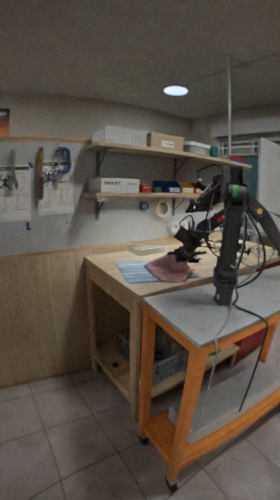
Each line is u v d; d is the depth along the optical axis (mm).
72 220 1392
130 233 1623
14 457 888
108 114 3444
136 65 2197
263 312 739
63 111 3075
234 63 1959
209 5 1229
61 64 2071
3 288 1237
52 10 1273
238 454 950
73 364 1581
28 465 863
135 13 1336
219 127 3659
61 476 835
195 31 1516
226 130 3555
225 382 1135
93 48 1808
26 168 1185
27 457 897
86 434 1081
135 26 1489
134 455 970
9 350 1307
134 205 1595
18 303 1301
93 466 895
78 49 1804
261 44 1569
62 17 1345
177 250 1160
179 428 693
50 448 961
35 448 948
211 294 889
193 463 921
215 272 809
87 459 928
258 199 2334
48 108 2950
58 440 1015
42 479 815
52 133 3076
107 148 1261
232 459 927
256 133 3157
